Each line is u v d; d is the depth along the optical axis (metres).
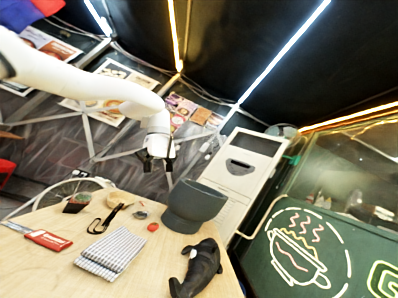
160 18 1.340
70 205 0.593
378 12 0.842
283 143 1.376
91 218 0.629
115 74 1.732
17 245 0.396
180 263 0.578
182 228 0.809
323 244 0.974
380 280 0.677
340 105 1.540
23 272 0.342
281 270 1.093
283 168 1.941
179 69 1.785
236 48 1.319
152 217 0.857
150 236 0.671
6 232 0.419
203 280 0.481
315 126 1.862
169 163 0.492
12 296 0.295
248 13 1.056
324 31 1.040
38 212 0.542
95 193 0.866
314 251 0.984
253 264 1.339
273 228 1.418
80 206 0.615
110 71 1.723
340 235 0.928
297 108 1.770
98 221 0.628
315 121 1.923
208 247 0.649
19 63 0.183
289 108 1.822
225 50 1.380
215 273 0.546
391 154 1.691
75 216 0.601
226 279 0.593
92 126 2.846
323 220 1.075
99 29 1.744
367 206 2.008
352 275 0.769
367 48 0.994
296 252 1.087
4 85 1.475
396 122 1.224
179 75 1.858
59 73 0.250
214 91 2.039
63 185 1.281
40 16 1.085
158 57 1.822
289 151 2.054
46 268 0.369
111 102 1.689
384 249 0.735
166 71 1.811
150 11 1.298
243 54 1.367
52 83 0.251
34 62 0.195
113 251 0.437
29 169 2.030
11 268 0.340
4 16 0.962
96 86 0.295
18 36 1.548
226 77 1.680
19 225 0.453
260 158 1.367
